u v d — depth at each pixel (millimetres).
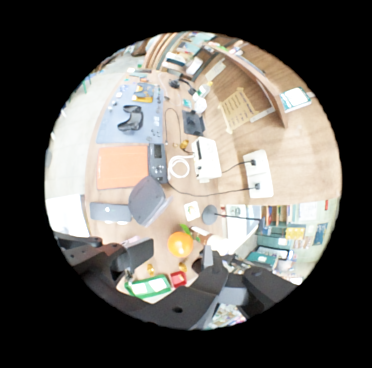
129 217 258
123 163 284
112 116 265
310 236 868
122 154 285
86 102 498
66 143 406
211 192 495
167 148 398
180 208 390
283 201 241
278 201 258
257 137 311
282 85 133
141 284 217
